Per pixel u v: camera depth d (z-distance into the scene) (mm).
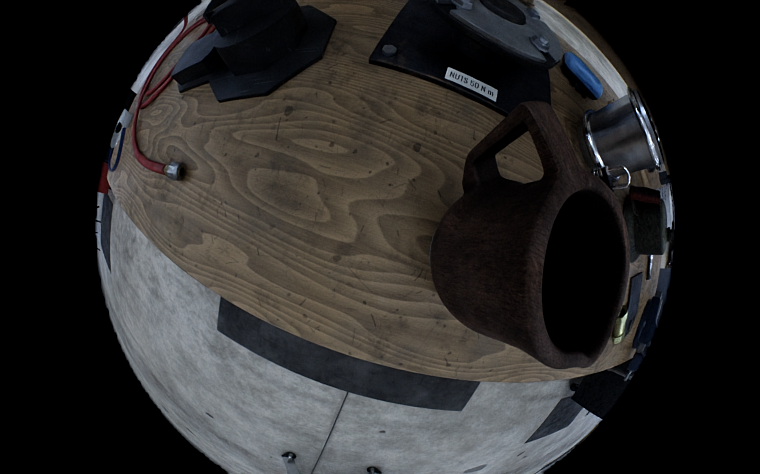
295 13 193
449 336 257
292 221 251
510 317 99
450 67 255
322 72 258
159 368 961
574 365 81
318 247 252
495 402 1130
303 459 1032
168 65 238
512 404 1136
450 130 264
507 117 114
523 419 1140
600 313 99
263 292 246
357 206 255
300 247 250
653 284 304
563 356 81
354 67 260
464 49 250
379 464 1067
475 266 134
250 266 246
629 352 290
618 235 96
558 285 168
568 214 147
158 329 997
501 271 107
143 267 1008
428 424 1101
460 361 257
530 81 264
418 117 262
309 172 253
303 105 255
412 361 253
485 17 161
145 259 1013
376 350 251
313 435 1054
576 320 120
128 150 228
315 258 251
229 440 982
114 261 947
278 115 253
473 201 172
